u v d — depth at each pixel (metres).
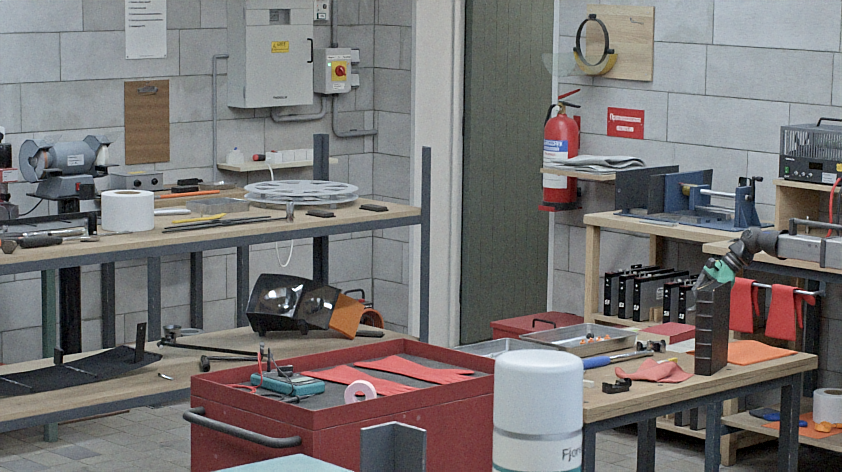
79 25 7.897
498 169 9.273
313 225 5.918
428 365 4.801
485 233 9.244
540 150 9.533
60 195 7.601
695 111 7.672
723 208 7.357
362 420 4.262
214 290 8.546
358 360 4.838
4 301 7.807
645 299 7.435
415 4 8.795
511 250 9.428
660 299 7.499
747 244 5.237
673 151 7.772
